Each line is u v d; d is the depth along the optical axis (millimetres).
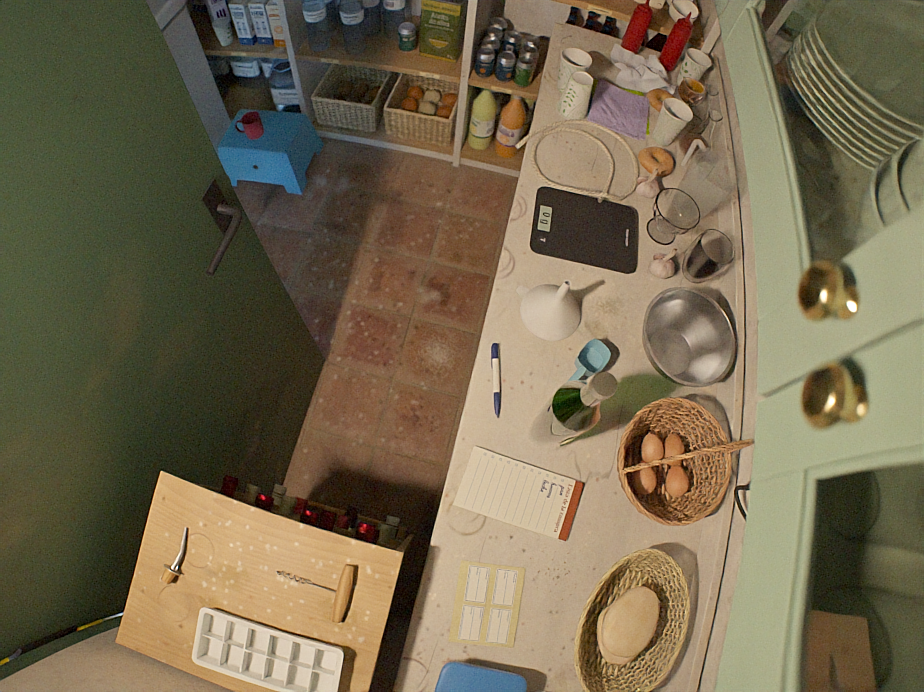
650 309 860
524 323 916
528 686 697
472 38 1480
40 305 448
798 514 222
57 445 517
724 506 757
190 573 631
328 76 1985
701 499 767
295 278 1903
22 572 488
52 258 450
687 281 984
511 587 755
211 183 754
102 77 437
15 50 349
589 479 830
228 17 1603
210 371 943
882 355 188
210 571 636
